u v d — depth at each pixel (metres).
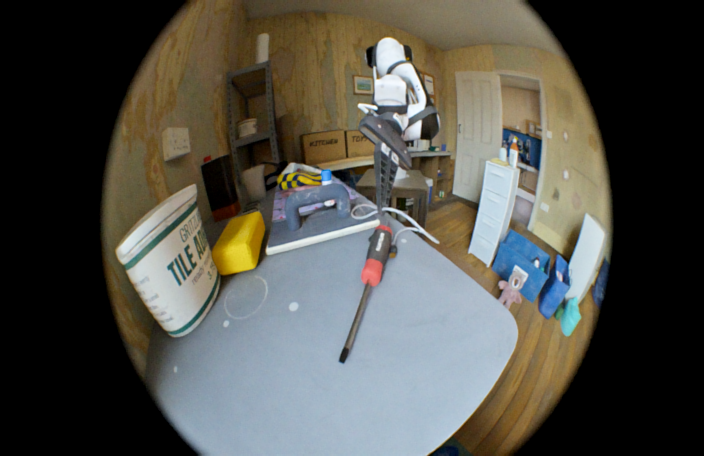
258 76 0.868
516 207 2.107
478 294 0.173
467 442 0.192
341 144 1.427
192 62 0.214
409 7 0.943
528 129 2.020
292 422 0.075
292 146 1.504
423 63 1.884
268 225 0.388
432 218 2.006
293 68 1.317
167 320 0.085
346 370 0.125
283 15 0.913
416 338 0.146
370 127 0.270
